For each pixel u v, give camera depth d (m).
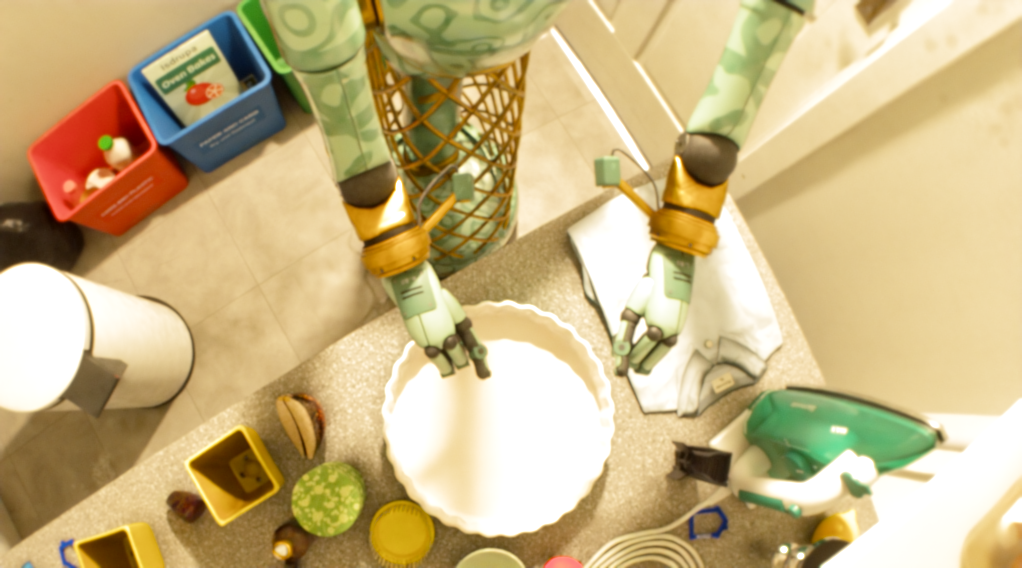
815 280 1.105
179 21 1.310
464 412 0.749
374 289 1.661
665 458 0.749
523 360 0.743
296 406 0.706
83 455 1.724
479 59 0.602
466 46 0.567
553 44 1.602
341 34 0.356
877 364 1.032
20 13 0.995
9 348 1.099
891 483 0.833
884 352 0.994
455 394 0.749
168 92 1.473
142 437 1.712
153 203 1.631
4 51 1.062
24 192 1.572
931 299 0.809
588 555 0.759
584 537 0.758
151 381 1.470
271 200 1.663
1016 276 0.614
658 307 0.486
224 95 1.585
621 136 1.607
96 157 1.593
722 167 0.447
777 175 1.044
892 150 0.733
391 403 0.733
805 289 1.154
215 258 1.678
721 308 0.725
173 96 1.494
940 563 0.348
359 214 0.517
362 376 0.762
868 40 0.699
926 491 0.356
